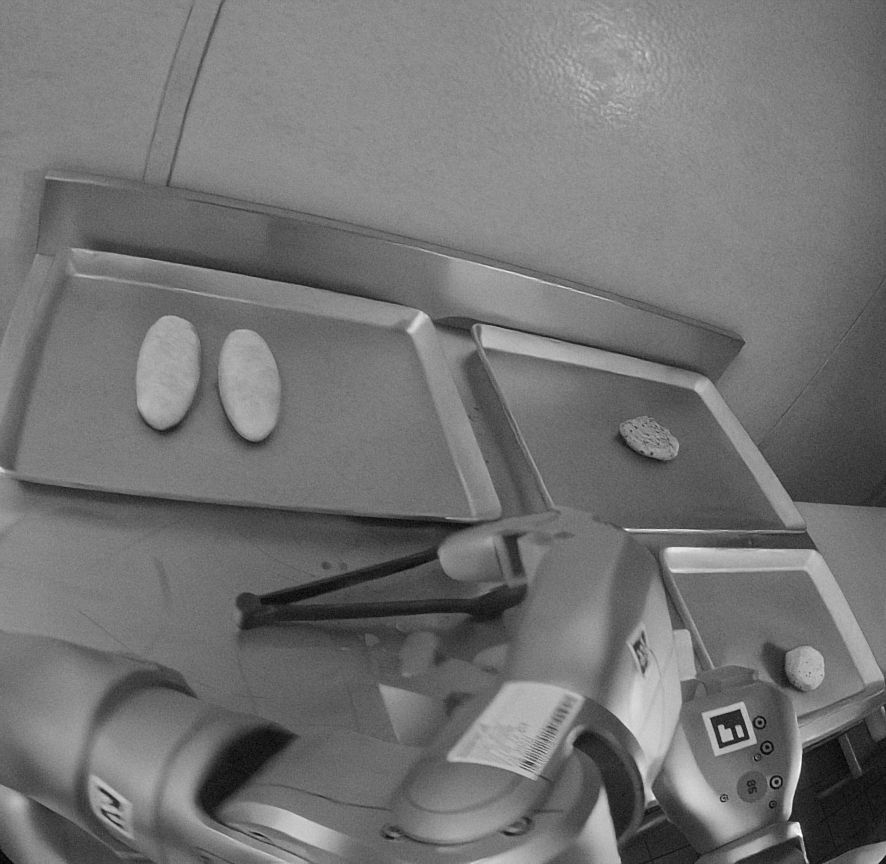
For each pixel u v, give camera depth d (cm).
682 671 53.1
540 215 84.5
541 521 27.4
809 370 122.7
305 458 62.5
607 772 16.5
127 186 65.2
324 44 62.6
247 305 75.6
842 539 122.0
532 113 74.1
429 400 76.7
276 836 13.3
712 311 104.4
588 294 92.4
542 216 84.7
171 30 56.4
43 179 62.9
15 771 15.9
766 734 29.4
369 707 47.1
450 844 11.8
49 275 61.3
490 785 12.7
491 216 83.0
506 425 79.5
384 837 12.5
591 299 93.1
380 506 62.1
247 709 43.0
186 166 68.0
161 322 63.8
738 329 109.0
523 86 71.3
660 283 97.6
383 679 23.2
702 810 27.1
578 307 93.6
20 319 58.8
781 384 123.3
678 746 29.5
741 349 112.8
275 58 62.3
